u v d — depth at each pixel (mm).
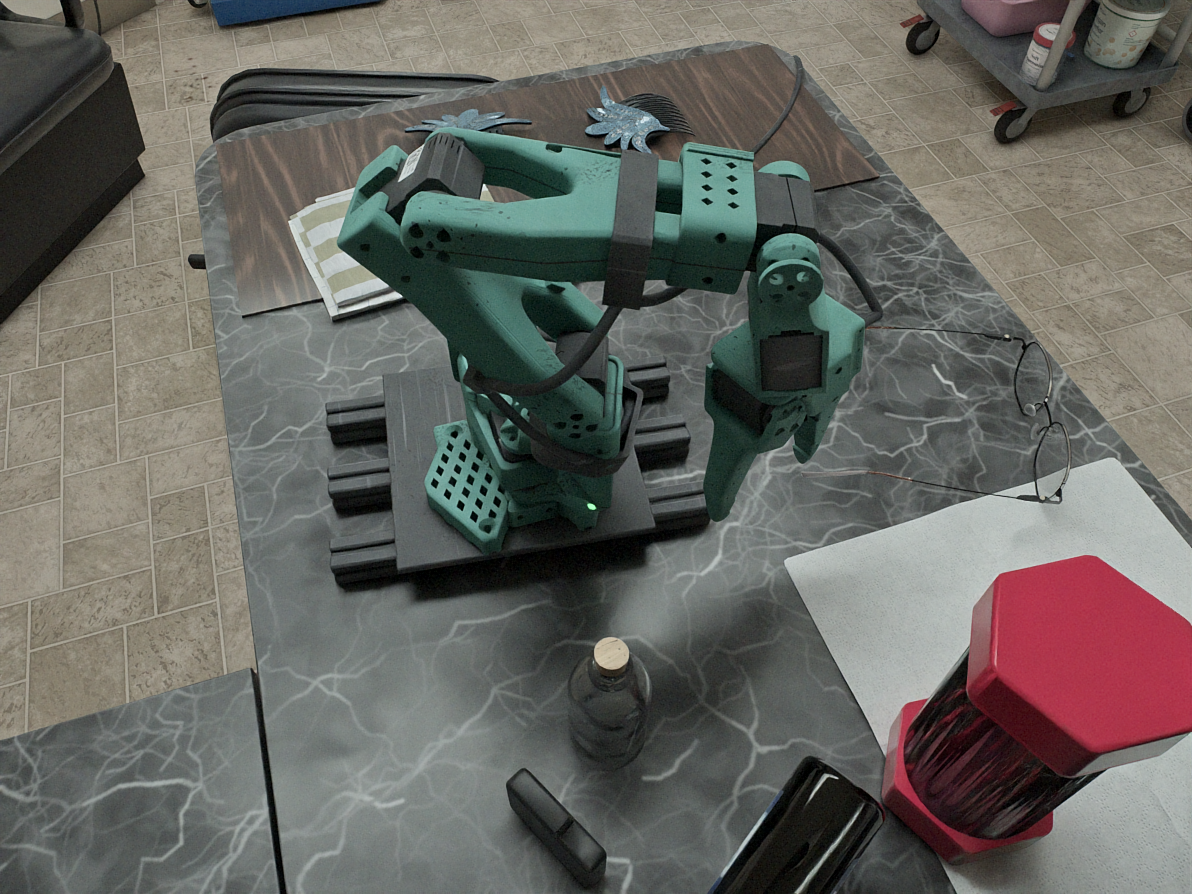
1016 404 624
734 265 353
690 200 347
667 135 800
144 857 447
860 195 757
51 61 1854
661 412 617
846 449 600
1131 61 2330
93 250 2118
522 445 476
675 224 351
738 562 549
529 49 2644
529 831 456
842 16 2768
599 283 692
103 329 1967
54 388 1867
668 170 370
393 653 512
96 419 1820
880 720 489
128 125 2123
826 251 715
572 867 431
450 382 597
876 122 2440
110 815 459
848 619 526
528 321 404
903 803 445
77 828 455
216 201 747
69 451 1772
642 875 444
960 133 2414
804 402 419
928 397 627
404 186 357
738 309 676
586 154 369
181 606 1576
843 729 488
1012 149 2374
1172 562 549
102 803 462
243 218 730
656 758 478
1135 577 543
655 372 611
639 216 348
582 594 535
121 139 2116
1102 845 453
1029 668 337
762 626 524
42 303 2013
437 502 524
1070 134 2416
